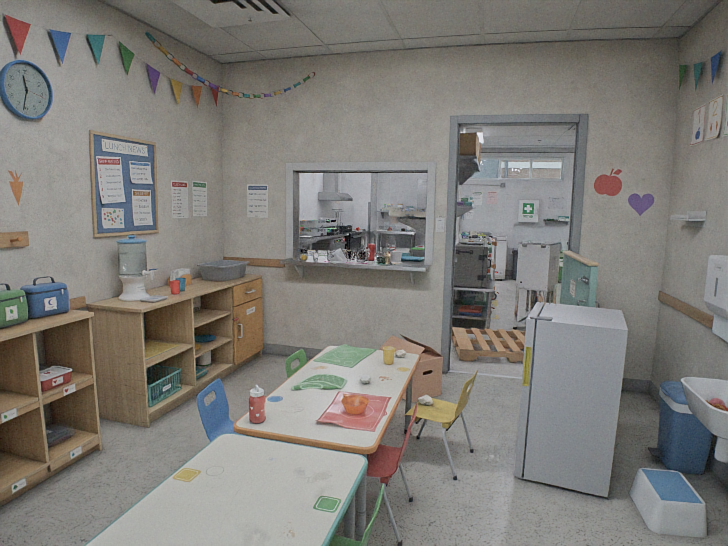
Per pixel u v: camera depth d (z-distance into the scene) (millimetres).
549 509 2110
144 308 2742
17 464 2168
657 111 3267
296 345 4273
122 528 1217
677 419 2358
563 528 1975
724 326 2328
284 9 3038
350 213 9806
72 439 2443
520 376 3869
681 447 2368
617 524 1992
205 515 1291
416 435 2830
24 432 2211
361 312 4066
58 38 2483
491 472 2426
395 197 10115
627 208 3405
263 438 1863
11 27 2212
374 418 1939
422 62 3664
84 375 2456
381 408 2038
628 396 3445
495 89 3546
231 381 3645
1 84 2195
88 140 2784
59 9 2502
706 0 2555
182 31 3329
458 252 5227
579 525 1993
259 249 4250
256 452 1648
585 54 3346
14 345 2149
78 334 2461
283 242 4178
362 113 3843
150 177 3318
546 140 8241
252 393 1857
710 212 2661
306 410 2008
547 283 5118
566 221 9127
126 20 2996
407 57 3690
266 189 4156
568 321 2207
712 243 2619
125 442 2640
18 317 2131
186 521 1261
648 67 3244
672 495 1968
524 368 2281
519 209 9328
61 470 2317
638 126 3314
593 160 3426
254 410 1857
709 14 2697
